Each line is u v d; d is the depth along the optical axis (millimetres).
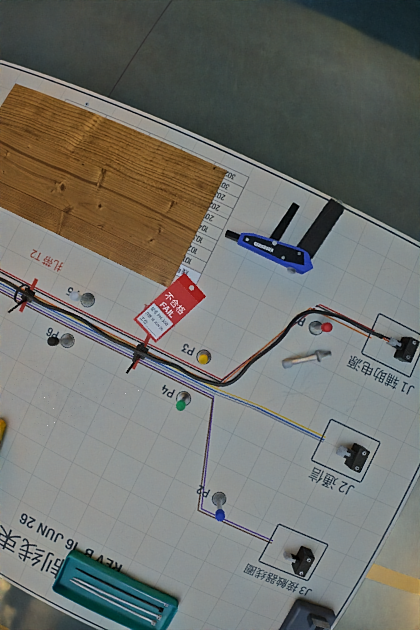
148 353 524
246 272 530
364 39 1451
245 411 518
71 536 507
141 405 519
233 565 504
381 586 1309
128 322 527
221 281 530
